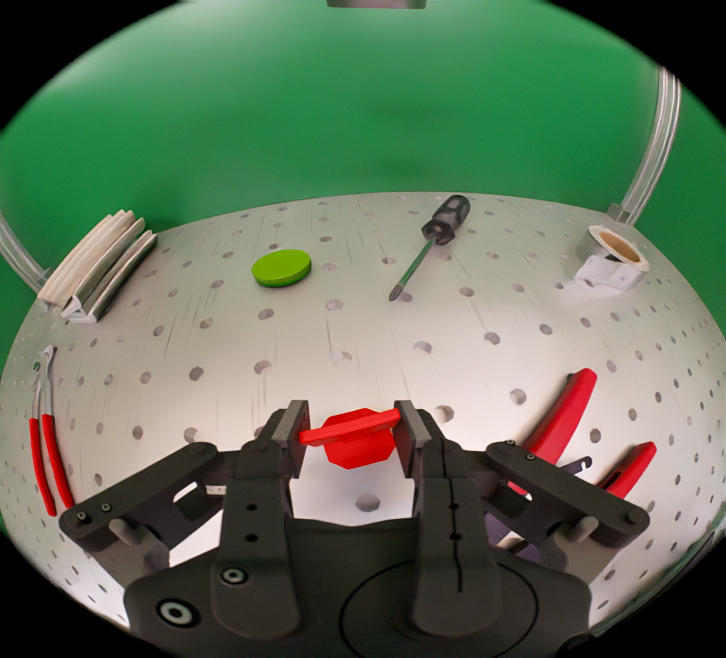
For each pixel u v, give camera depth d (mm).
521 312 182
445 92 174
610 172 250
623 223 326
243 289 204
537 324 175
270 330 177
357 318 182
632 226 327
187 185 243
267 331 177
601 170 252
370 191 312
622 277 187
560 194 316
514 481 53
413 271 187
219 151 214
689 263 211
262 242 246
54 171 111
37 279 227
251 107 170
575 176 276
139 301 211
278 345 170
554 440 105
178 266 233
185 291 207
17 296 188
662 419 112
